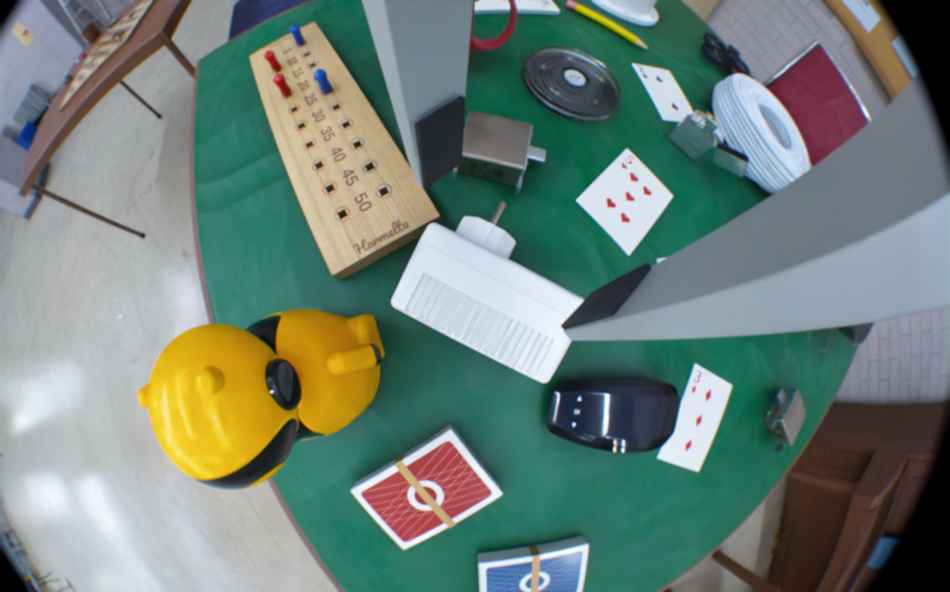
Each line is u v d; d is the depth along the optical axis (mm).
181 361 73
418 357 217
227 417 72
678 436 204
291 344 131
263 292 223
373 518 195
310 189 216
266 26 282
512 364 158
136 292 944
